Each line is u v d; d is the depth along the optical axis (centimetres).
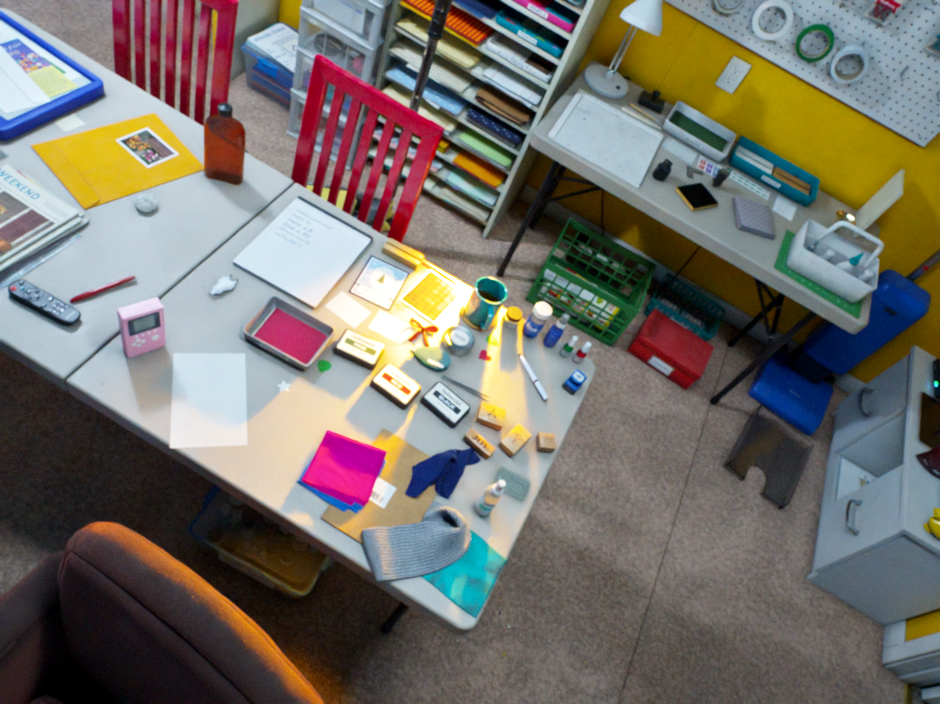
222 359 146.5
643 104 252.1
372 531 132.9
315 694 116.7
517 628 208.9
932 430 238.9
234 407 141.3
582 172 225.8
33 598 127.1
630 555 233.8
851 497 248.5
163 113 180.9
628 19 209.3
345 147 175.5
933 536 213.0
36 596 127.3
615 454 255.2
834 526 248.2
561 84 249.3
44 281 144.5
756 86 244.5
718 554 244.3
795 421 287.3
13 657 125.2
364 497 137.7
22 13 292.0
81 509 191.9
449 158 278.6
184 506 200.3
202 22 171.7
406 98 271.8
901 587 230.6
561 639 211.0
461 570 136.2
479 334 170.8
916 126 228.8
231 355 147.6
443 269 281.4
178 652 114.0
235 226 167.2
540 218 316.4
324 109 280.8
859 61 224.0
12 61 171.5
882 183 247.6
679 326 286.5
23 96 166.4
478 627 205.7
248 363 147.8
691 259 302.4
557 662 206.8
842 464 272.4
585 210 309.6
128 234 157.0
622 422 264.5
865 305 224.5
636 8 208.6
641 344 279.6
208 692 114.0
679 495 253.4
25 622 125.6
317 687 184.6
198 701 117.2
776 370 294.1
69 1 304.5
